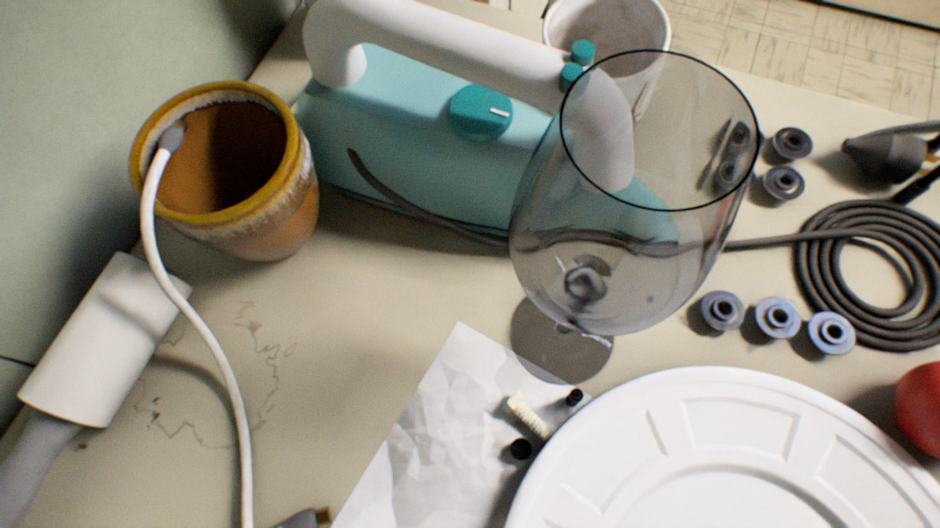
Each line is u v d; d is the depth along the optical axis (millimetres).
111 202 388
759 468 315
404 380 358
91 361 323
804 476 312
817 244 376
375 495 331
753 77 439
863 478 309
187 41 402
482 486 331
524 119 341
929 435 297
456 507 327
